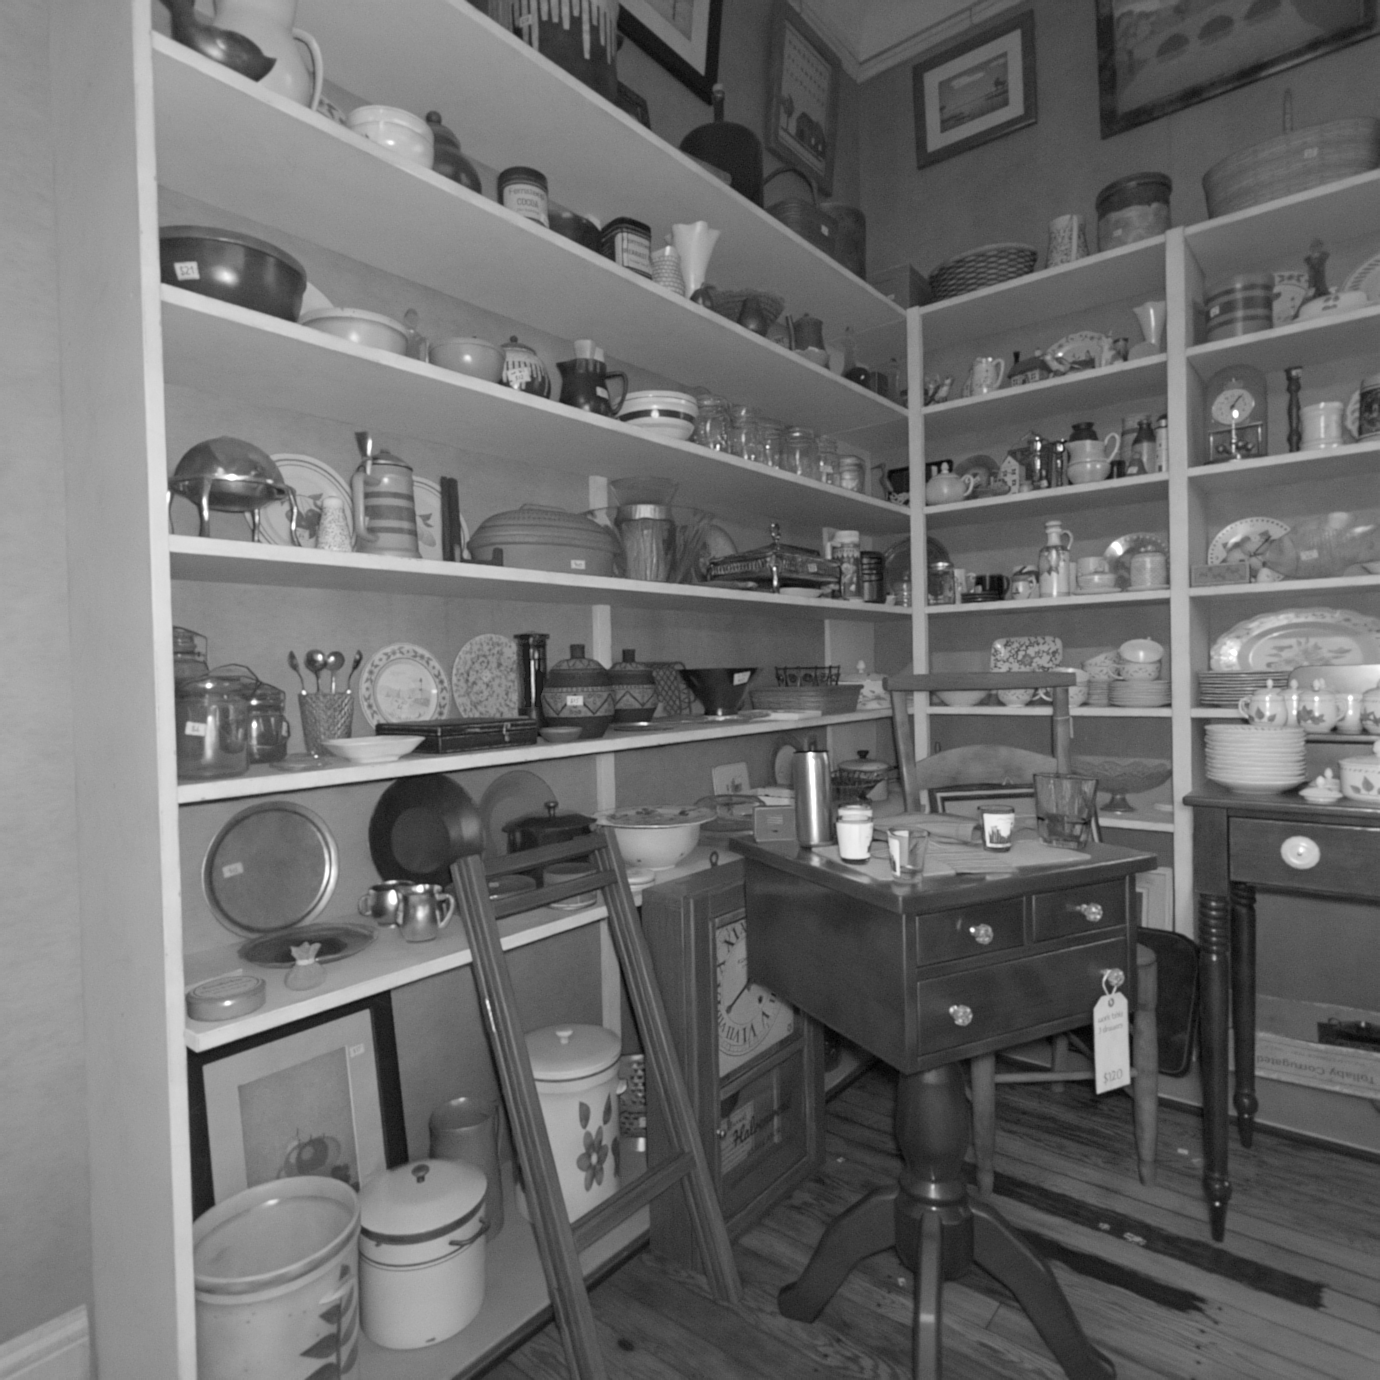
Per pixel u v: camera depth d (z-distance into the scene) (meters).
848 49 2.768
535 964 1.754
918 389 2.434
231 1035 0.990
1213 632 2.249
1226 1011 1.421
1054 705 1.958
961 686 1.964
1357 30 2.010
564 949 1.816
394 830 1.496
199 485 1.059
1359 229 2.006
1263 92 2.148
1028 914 1.055
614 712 1.713
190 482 1.090
